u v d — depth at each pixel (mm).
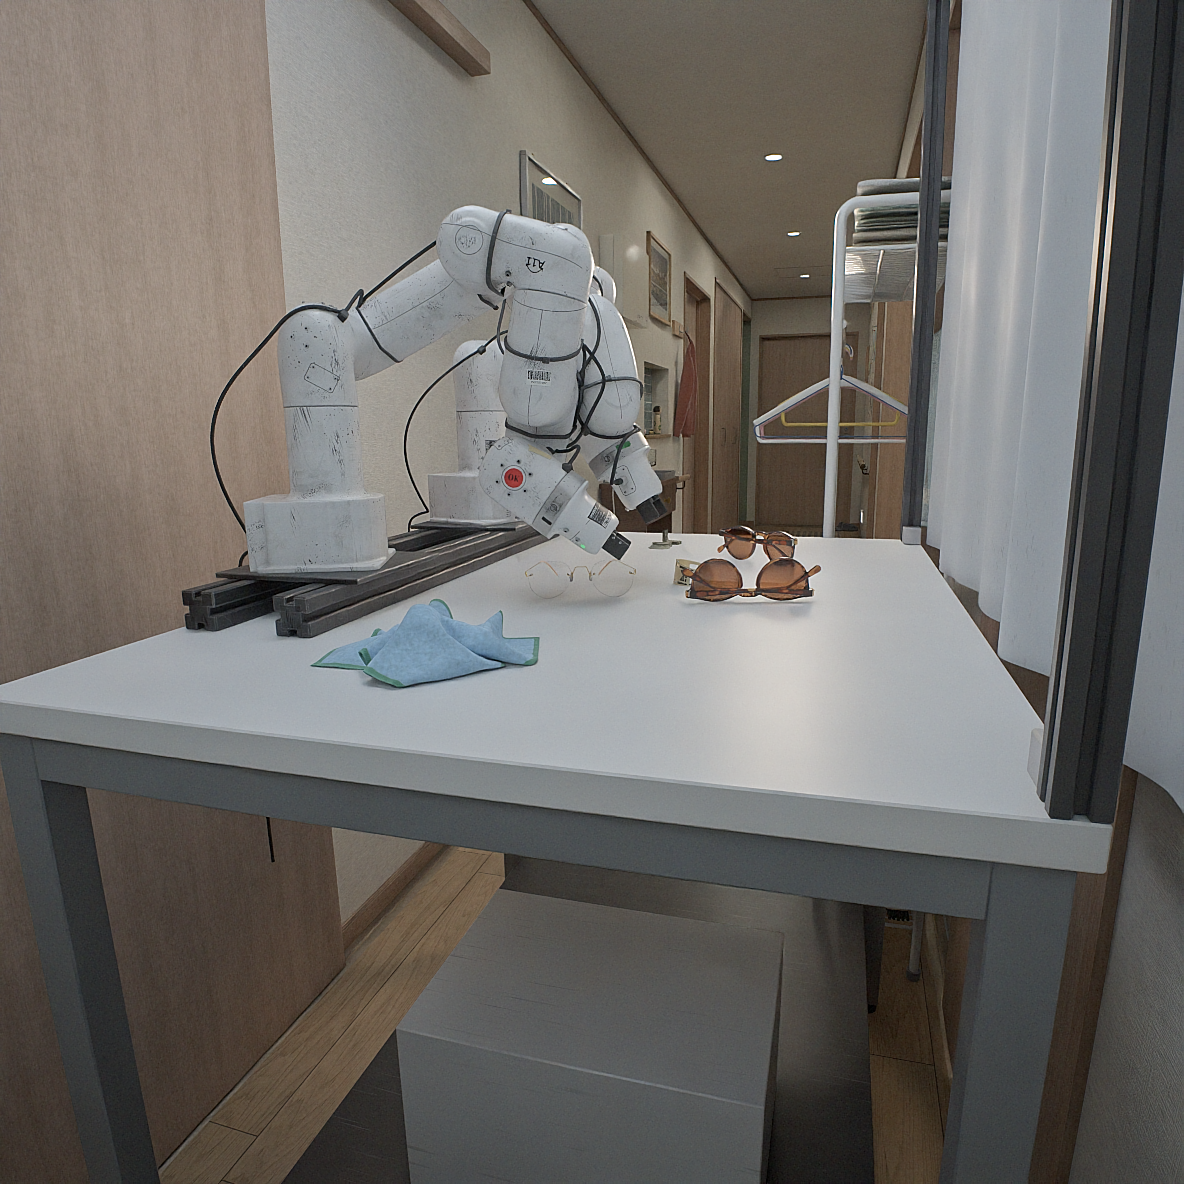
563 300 816
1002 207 852
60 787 630
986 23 902
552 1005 886
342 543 855
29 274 930
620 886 1535
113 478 1062
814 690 595
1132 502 356
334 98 1536
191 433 1190
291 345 825
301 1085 1348
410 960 1678
